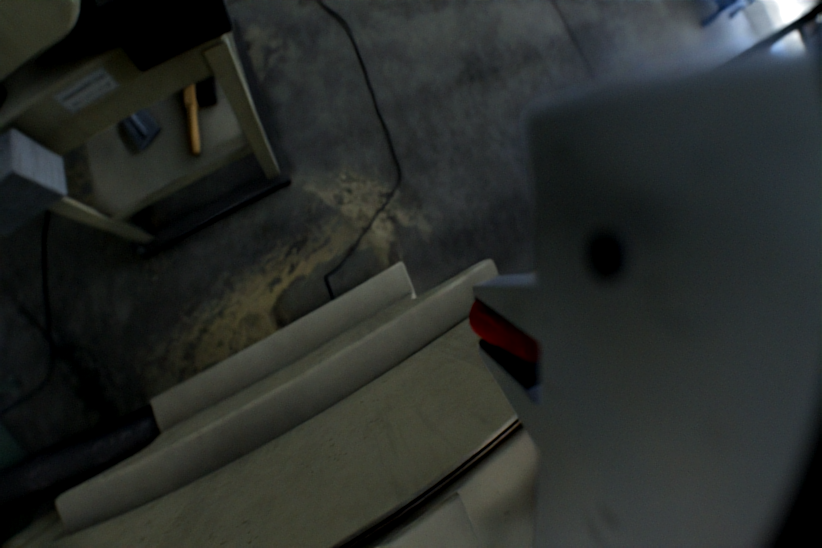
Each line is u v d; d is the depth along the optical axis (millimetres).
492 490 145
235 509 167
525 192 1274
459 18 1380
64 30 257
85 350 866
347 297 472
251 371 428
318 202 1108
